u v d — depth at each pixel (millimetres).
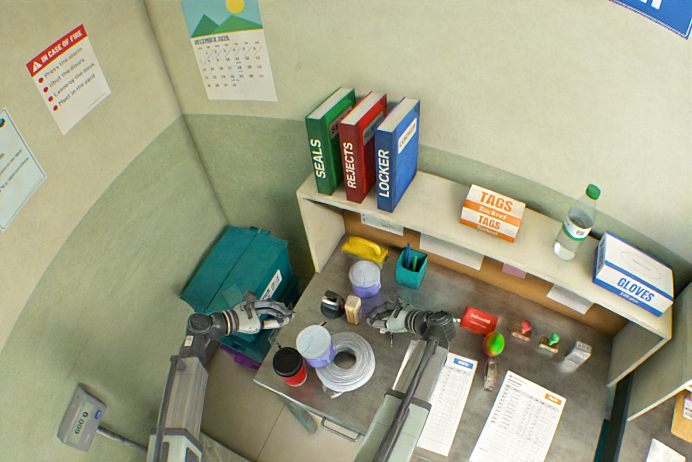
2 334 717
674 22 321
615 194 778
